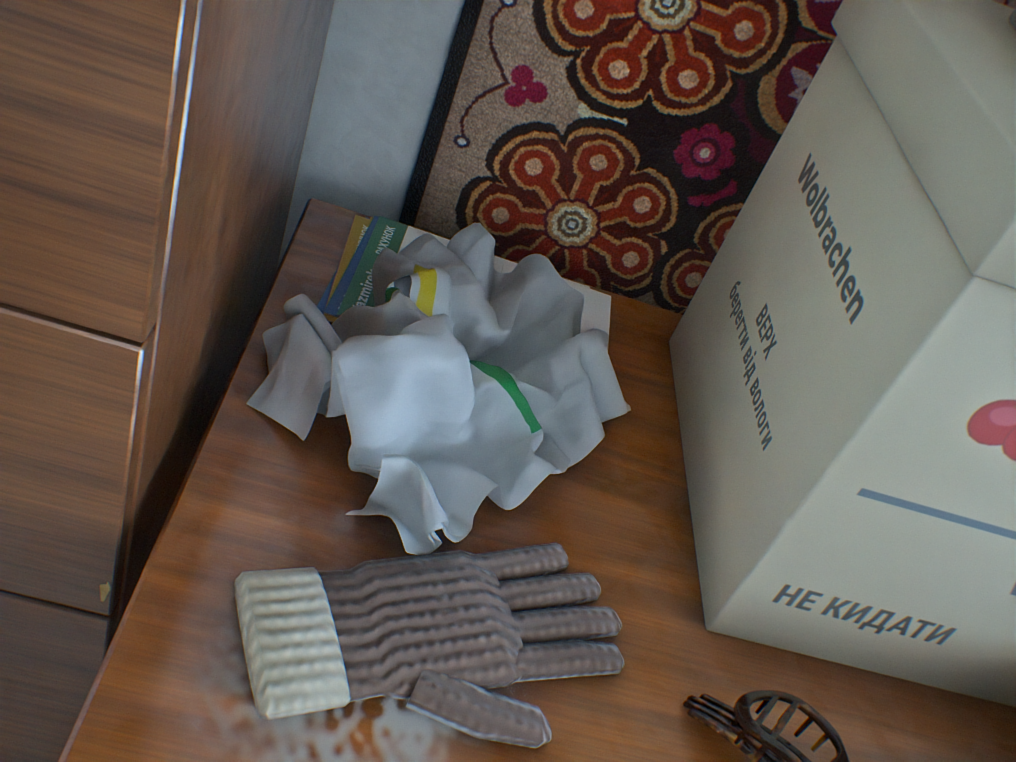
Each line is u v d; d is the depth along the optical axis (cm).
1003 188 44.0
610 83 83.0
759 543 58.7
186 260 49.3
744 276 72.7
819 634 62.3
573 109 84.6
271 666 49.3
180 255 47.5
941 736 62.5
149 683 48.6
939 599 59.7
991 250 43.9
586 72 82.5
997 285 45.6
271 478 60.6
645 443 74.6
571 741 53.8
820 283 60.4
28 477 51.7
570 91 83.6
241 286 72.4
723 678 60.4
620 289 95.4
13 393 48.1
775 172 72.5
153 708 47.8
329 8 75.4
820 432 55.3
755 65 81.1
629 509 68.7
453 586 56.5
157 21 36.2
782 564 58.3
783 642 63.0
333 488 61.6
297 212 93.4
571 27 80.3
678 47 80.6
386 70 84.2
